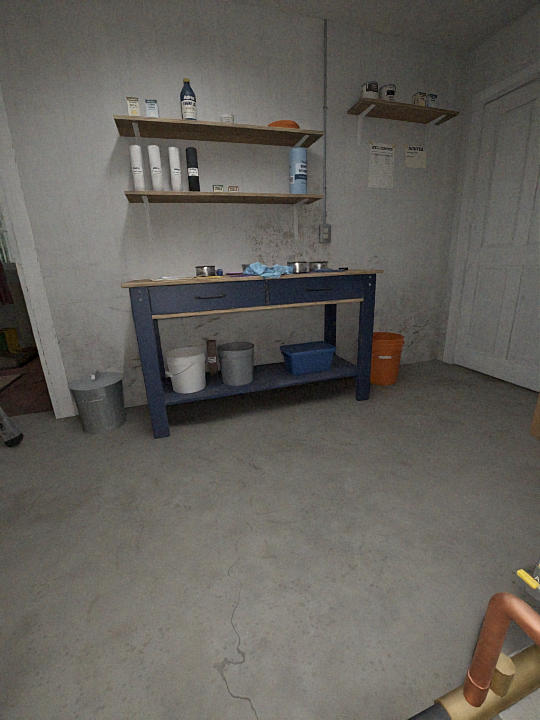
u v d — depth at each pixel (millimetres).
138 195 1708
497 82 2107
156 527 1173
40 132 1663
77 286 1921
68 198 1785
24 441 1811
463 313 2648
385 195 2373
